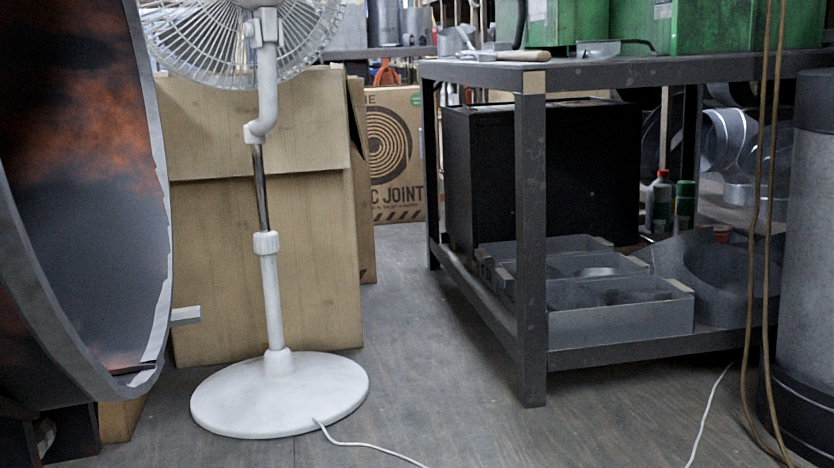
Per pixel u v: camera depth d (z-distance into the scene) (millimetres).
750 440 1440
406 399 1674
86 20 311
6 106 315
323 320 1934
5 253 150
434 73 2240
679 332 1708
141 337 269
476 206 2221
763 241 2192
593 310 1657
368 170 2411
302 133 1762
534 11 1898
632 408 1586
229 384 1699
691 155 2763
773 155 1468
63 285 294
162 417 1643
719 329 1767
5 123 316
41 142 318
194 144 1719
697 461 1377
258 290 1881
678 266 2009
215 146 1728
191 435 1558
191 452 1491
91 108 321
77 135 320
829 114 1247
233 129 1734
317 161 1773
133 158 323
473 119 2154
